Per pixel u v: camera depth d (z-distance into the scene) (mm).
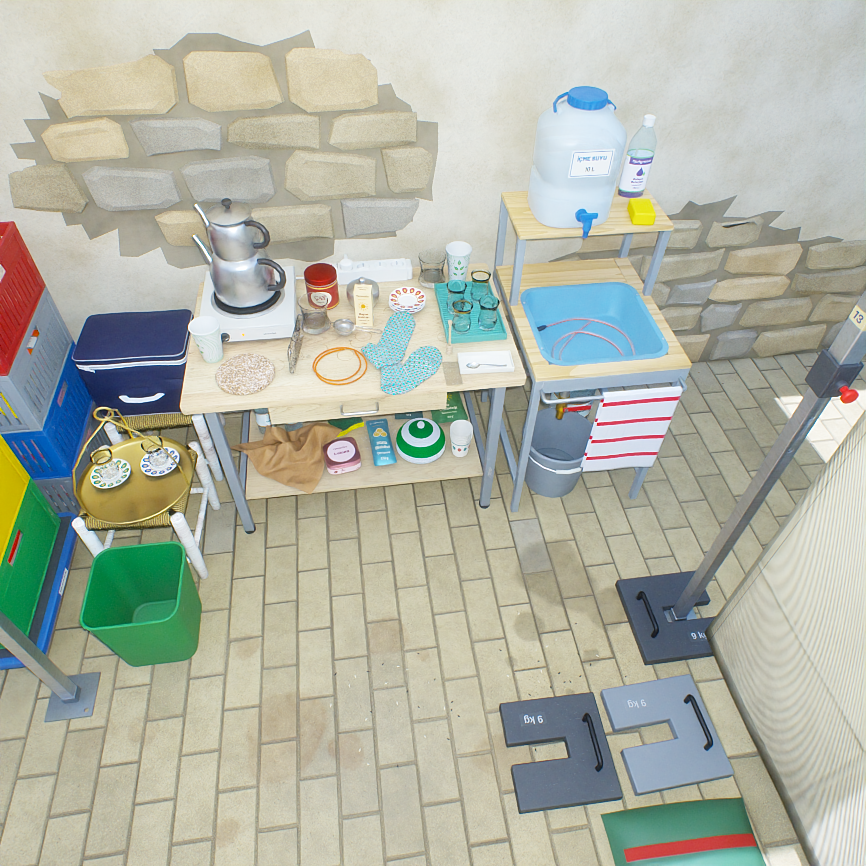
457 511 2208
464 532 2152
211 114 1752
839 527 1254
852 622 1247
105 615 1755
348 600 1980
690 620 1915
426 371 1744
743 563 2091
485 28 1677
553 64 1762
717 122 1960
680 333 2599
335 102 1757
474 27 1672
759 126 1988
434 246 2121
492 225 2095
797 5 1750
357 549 2101
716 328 2580
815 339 2706
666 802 1629
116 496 1829
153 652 1767
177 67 1659
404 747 1703
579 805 1612
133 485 1856
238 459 2343
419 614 1954
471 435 2072
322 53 1668
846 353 1158
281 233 2013
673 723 1725
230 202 1651
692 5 1708
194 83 1676
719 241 2279
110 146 1762
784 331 2659
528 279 2049
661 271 2336
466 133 1867
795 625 1415
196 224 1954
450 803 1618
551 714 1734
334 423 2193
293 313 1820
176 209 1932
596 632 1926
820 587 1324
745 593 1597
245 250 1699
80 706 1752
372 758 1684
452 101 1796
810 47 1837
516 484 2094
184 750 1689
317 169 1889
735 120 1964
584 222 1717
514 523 2179
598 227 1808
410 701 1785
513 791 1643
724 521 2202
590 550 2114
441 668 1850
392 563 2074
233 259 1707
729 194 2145
